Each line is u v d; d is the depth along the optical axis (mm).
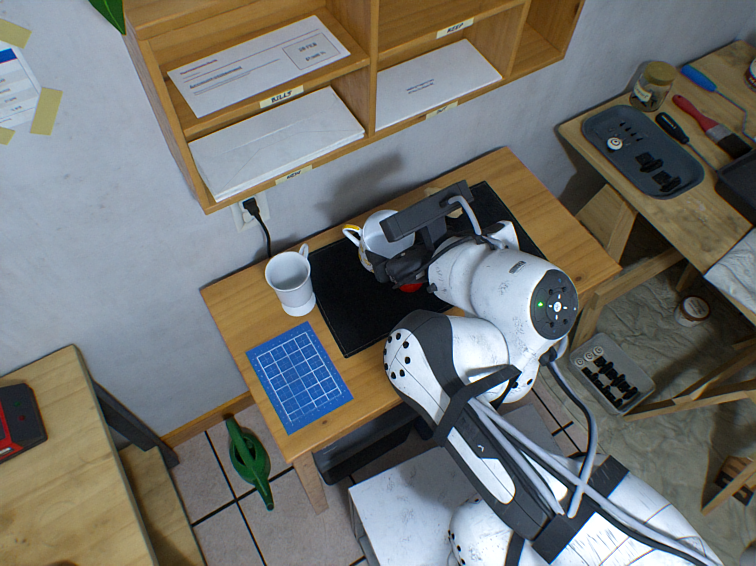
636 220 2178
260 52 751
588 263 1189
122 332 1178
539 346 599
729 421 1793
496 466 505
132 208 930
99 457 997
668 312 1987
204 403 1652
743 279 1189
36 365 1079
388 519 1061
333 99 893
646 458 1742
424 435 1719
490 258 635
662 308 1995
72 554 923
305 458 1089
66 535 936
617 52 1346
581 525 456
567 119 1472
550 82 1294
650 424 1794
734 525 1653
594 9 1169
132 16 547
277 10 768
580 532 465
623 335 1942
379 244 954
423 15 793
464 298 668
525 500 482
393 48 761
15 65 667
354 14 735
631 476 502
